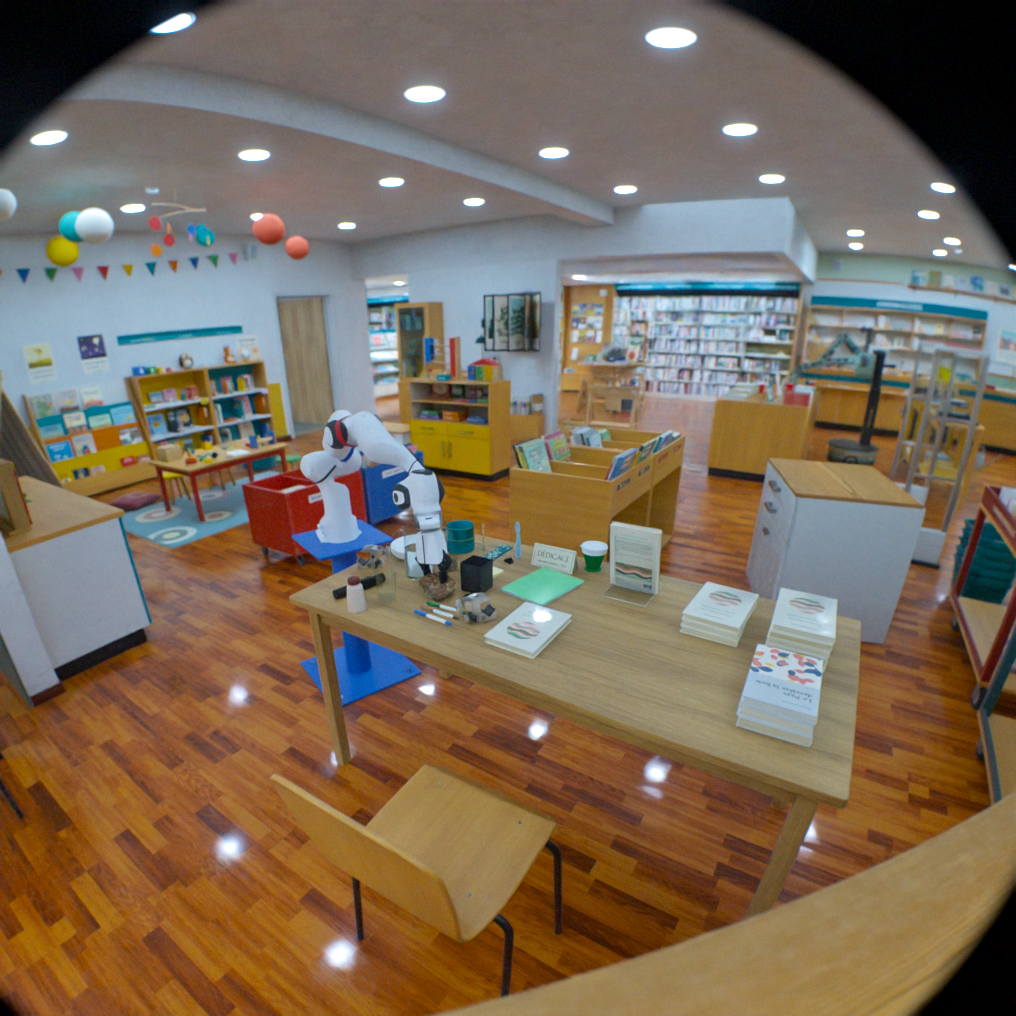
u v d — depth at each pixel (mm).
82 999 1254
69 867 1651
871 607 2664
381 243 7970
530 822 1311
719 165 4116
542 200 4802
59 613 2553
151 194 4305
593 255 6353
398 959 1420
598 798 1923
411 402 5901
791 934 523
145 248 5883
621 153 3933
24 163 2813
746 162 3964
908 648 2669
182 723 2343
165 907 1545
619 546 1693
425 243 7560
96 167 3318
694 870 1634
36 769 2060
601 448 3438
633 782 1983
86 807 1894
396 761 2120
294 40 2023
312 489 3739
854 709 1184
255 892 1607
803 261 7015
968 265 7582
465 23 1987
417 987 1348
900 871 572
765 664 1227
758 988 476
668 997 479
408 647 1525
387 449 1812
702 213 5514
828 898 555
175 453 4891
